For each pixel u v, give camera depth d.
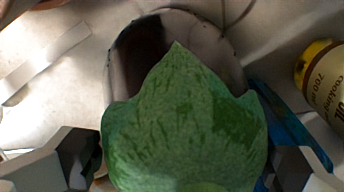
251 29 0.184
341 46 0.154
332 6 0.170
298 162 0.067
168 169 0.063
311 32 0.184
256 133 0.069
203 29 0.105
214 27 0.118
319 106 0.162
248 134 0.066
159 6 0.175
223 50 0.098
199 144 0.062
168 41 0.092
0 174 0.054
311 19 0.178
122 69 0.094
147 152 0.064
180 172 0.063
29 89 0.212
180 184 0.063
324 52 0.162
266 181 0.079
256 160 0.068
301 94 0.218
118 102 0.079
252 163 0.068
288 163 0.066
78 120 0.232
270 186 0.074
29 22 0.177
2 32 0.180
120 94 0.084
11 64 0.197
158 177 0.065
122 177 0.069
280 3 0.172
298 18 0.178
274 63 0.200
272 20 0.180
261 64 0.201
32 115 0.228
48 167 0.066
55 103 0.221
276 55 0.196
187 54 0.080
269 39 0.188
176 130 0.062
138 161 0.065
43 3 0.146
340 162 0.277
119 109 0.075
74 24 0.180
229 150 0.063
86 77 0.206
